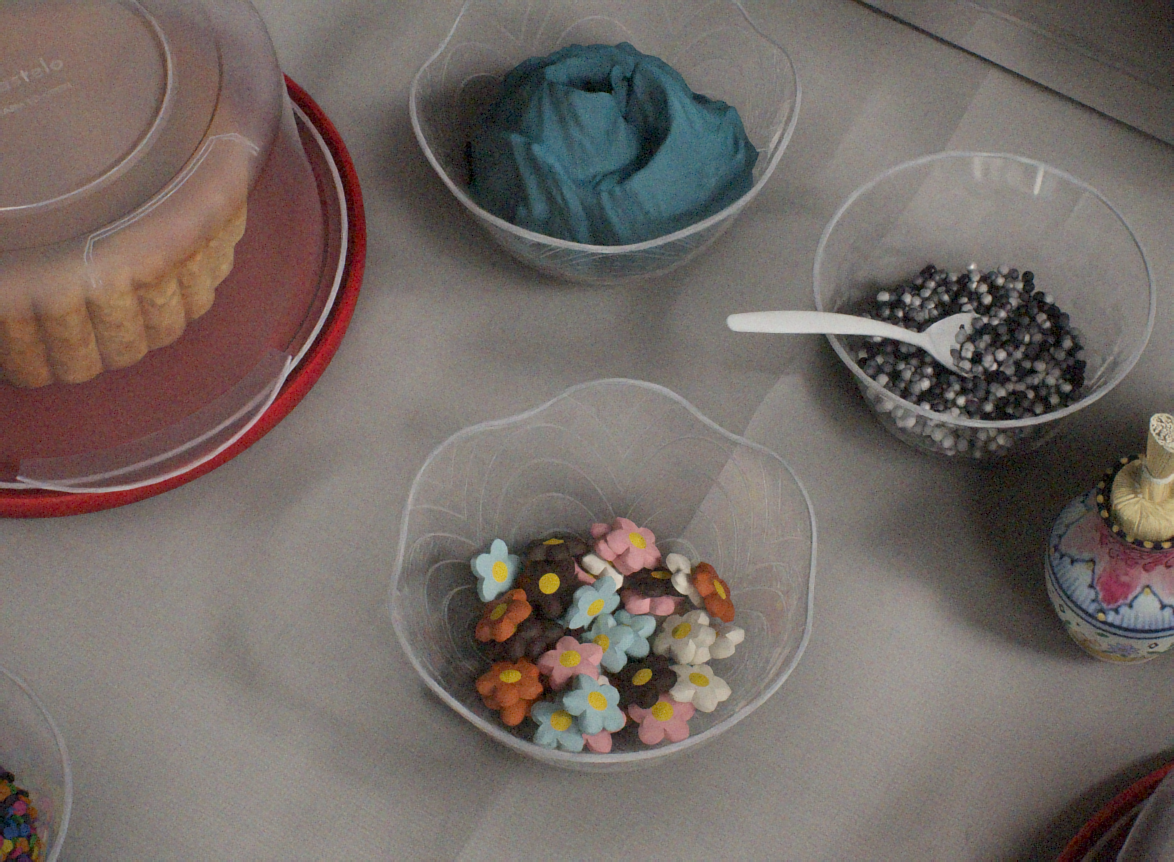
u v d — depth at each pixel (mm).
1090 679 815
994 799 793
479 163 892
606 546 818
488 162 887
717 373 880
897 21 964
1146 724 806
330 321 887
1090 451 861
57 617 832
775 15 967
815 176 925
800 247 908
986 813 791
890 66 953
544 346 887
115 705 814
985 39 956
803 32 962
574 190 866
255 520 851
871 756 801
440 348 887
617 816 792
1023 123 937
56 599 835
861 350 862
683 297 897
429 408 874
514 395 876
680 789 796
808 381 877
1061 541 796
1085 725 806
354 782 799
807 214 916
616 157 871
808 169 927
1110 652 800
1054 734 805
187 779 800
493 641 808
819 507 850
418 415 872
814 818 790
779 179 925
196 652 824
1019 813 790
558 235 876
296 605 833
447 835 789
